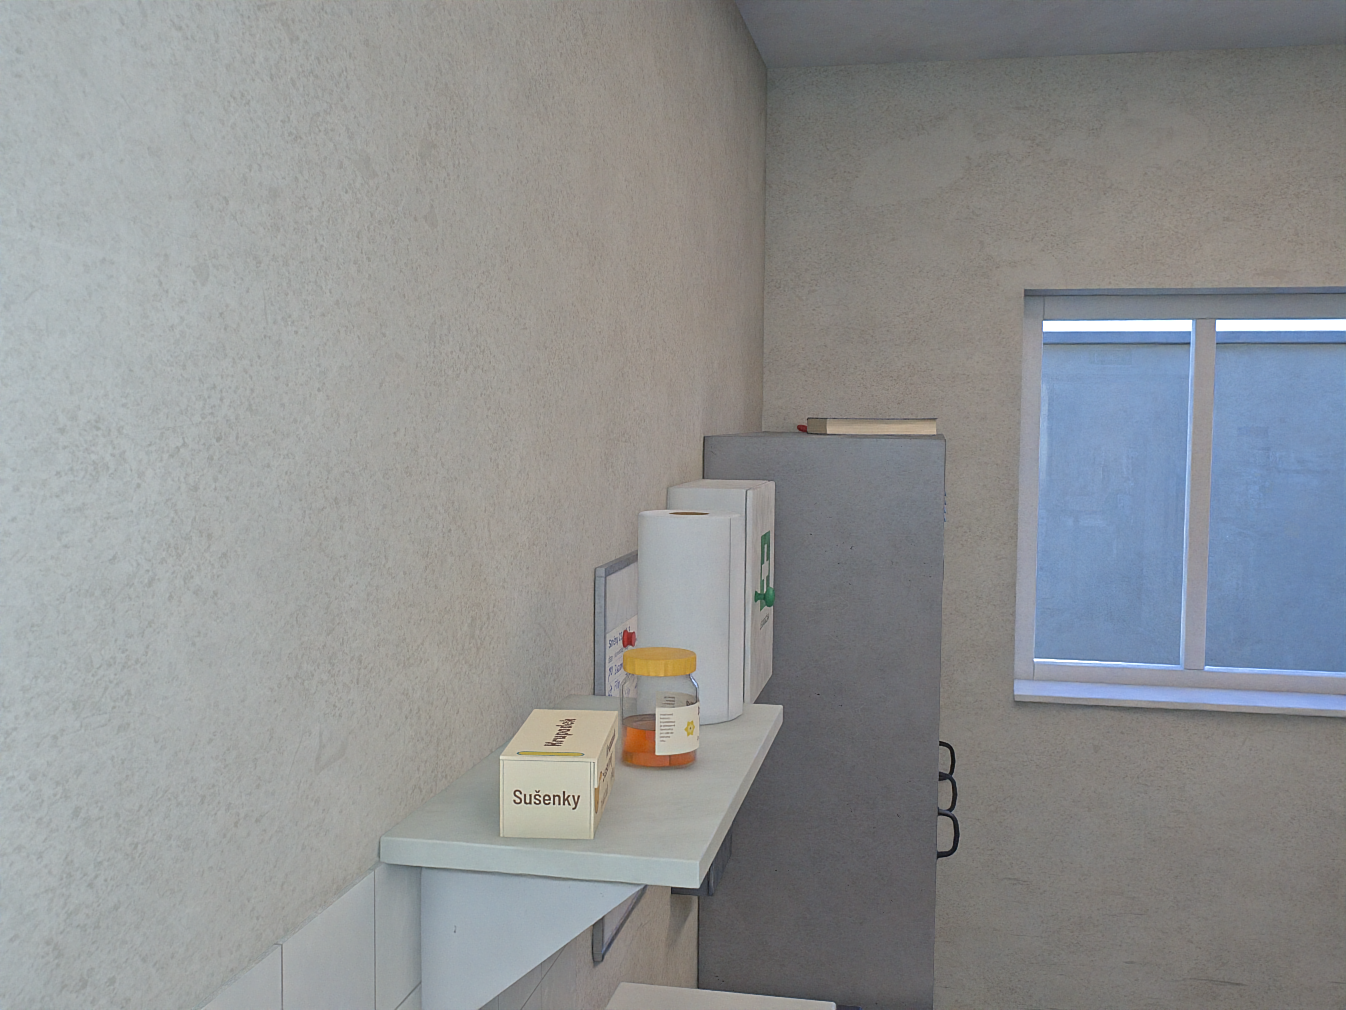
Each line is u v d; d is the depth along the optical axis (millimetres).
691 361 2357
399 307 1075
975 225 3214
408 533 1104
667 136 2109
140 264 725
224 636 820
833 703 2469
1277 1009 3184
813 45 3085
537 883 1112
